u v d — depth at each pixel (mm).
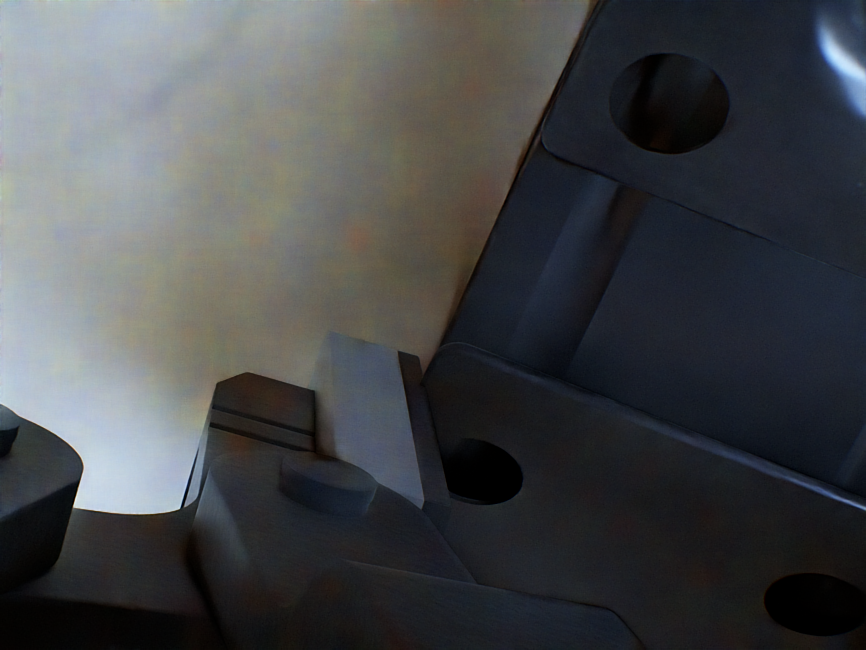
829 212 119
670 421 135
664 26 114
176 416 164
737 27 113
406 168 149
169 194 153
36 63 150
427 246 152
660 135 127
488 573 146
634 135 127
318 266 154
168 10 146
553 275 132
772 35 112
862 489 136
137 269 157
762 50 113
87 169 154
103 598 93
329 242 153
